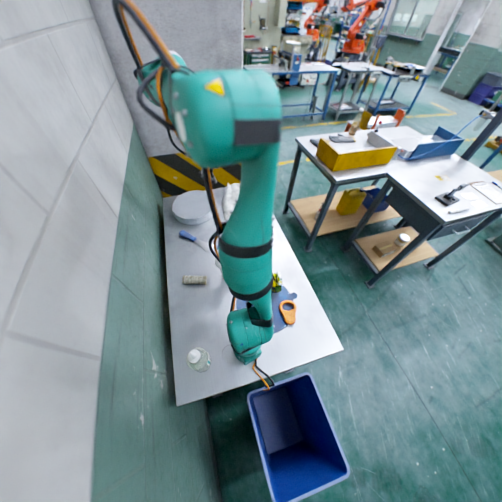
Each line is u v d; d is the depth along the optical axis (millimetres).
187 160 1285
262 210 267
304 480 759
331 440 807
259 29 4496
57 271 315
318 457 904
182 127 196
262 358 686
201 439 929
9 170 261
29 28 339
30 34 340
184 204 1093
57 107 397
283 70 3172
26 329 240
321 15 3964
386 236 1912
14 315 228
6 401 194
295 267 910
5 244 236
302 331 742
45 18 393
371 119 2539
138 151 1011
